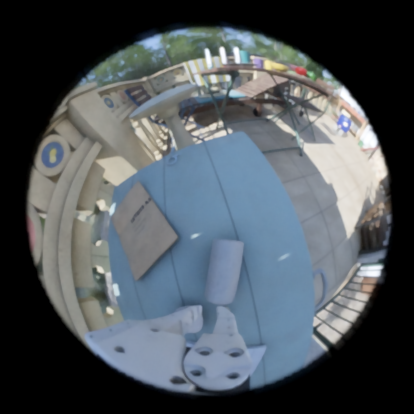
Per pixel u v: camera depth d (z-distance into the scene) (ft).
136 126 2.063
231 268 0.412
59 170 0.298
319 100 2.370
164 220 0.681
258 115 3.428
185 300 0.515
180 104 2.176
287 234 0.523
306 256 0.447
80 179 0.570
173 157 0.902
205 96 2.888
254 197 0.637
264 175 0.670
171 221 0.702
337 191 1.839
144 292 0.569
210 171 0.767
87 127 0.494
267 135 3.035
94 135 0.663
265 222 0.576
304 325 0.254
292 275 0.437
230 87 1.049
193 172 0.797
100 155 0.975
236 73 0.629
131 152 1.446
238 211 0.632
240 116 3.750
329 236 1.632
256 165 0.708
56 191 0.283
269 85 2.045
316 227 1.824
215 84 3.133
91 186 0.809
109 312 0.519
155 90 2.675
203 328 0.424
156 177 0.876
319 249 1.636
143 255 0.619
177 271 0.587
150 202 0.771
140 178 0.936
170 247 0.645
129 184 0.959
